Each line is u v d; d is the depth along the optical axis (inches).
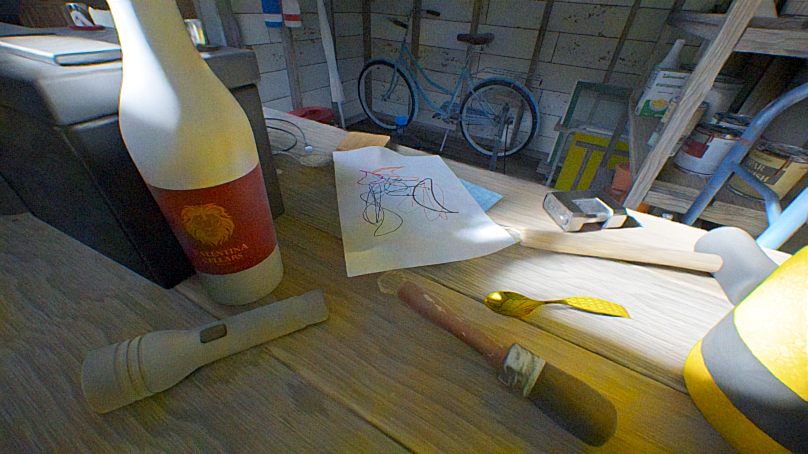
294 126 27.61
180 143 7.98
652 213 54.23
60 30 13.38
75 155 8.82
